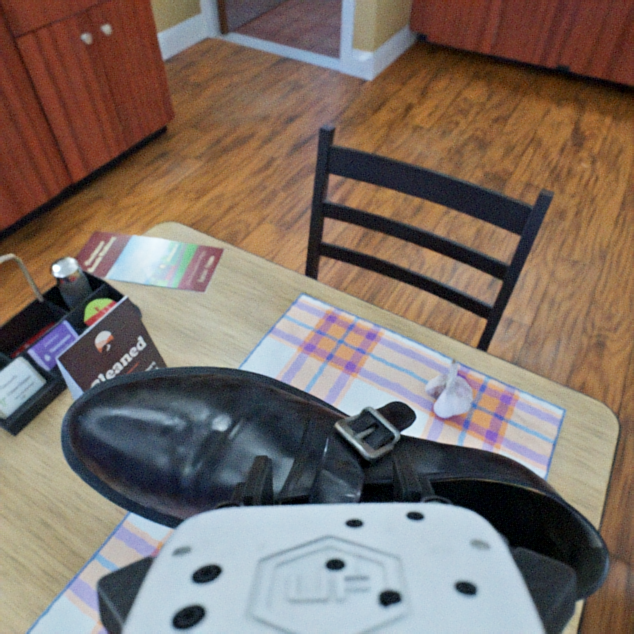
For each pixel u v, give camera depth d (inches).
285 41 127.24
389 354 27.72
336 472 9.00
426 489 8.36
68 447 12.73
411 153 94.03
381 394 26.03
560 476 23.29
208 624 4.50
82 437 12.03
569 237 78.78
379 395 26.00
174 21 118.62
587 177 89.49
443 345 28.20
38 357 26.12
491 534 5.78
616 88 112.12
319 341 28.26
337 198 84.76
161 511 12.02
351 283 71.76
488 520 11.34
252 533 5.87
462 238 78.37
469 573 5.07
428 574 5.04
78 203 83.18
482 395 26.06
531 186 87.55
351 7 105.52
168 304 30.01
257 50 123.51
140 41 80.37
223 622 4.50
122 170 89.50
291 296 30.53
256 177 88.50
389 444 10.40
